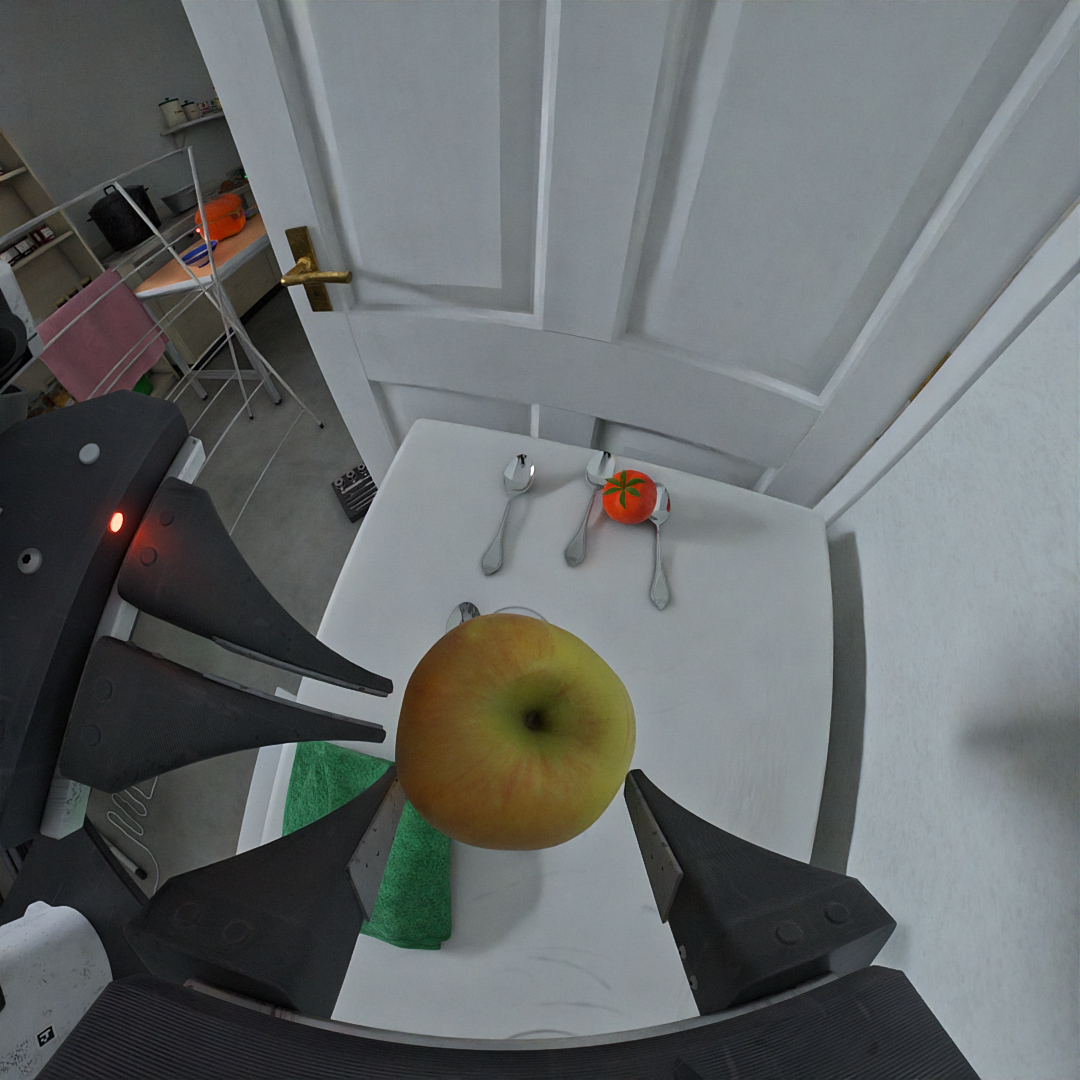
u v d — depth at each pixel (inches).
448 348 21.06
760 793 12.17
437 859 10.08
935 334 11.09
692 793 12.29
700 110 7.89
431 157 11.11
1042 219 5.22
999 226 6.27
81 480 2.00
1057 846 3.93
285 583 49.10
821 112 6.44
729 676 14.34
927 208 7.45
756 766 12.69
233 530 52.18
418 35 6.53
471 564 15.97
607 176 11.01
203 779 35.07
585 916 10.05
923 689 11.25
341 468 58.01
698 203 11.14
